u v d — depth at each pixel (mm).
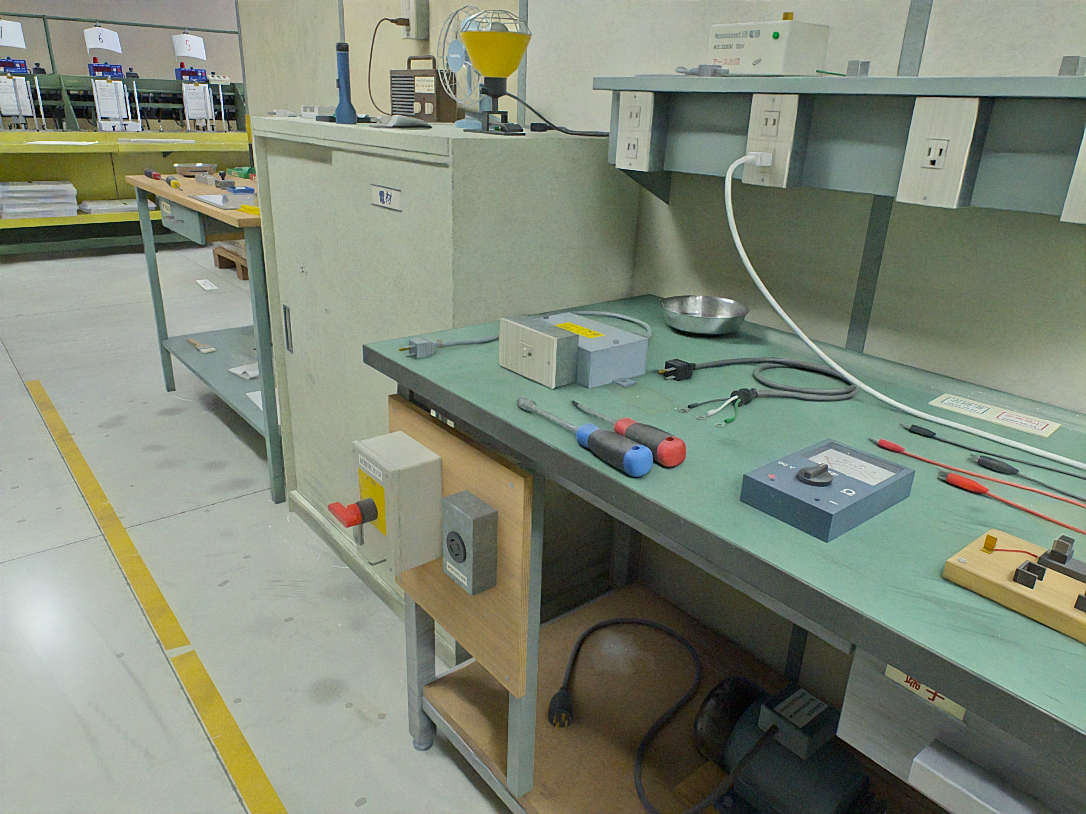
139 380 3252
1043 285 1022
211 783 1378
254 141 1892
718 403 1001
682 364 1074
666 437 815
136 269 5218
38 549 2050
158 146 5487
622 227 1535
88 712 1524
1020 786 564
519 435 904
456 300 1335
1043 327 1032
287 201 1875
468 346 1195
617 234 1532
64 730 1480
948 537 703
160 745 1454
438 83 1797
